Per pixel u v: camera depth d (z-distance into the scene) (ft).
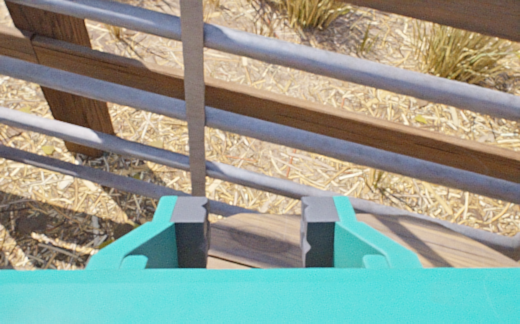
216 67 5.285
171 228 0.416
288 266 1.770
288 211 4.261
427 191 4.542
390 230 1.905
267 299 0.285
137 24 2.289
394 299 0.285
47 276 0.305
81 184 4.222
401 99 5.263
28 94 4.788
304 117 3.143
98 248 3.877
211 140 4.660
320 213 0.434
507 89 5.534
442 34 5.414
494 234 3.112
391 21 6.107
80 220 4.011
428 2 2.274
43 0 2.318
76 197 4.139
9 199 4.065
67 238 3.903
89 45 3.655
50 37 3.235
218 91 3.146
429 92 2.189
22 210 4.015
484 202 4.529
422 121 5.079
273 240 1.828
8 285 0.295
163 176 4.356
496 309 0.278
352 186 4.493
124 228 3.993
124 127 4.653
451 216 4.397
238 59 5.398
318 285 0.296
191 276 0.306
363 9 6.205
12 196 4.085
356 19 6.061
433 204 4.458
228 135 4.719
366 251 0.390
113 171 4.336
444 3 2.258
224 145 4.639
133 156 3.264
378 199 4.415
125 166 4.381
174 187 4.296
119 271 0.312
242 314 0.273
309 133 2.748
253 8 5.992
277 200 4.319
